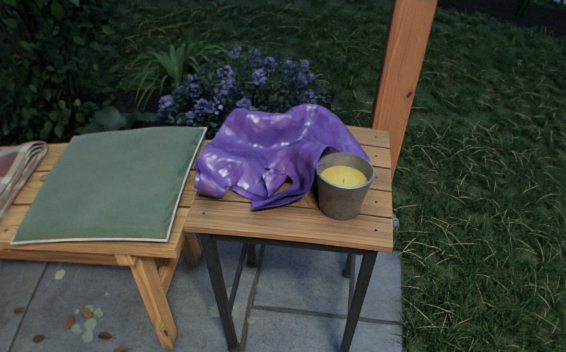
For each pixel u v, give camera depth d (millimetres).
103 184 753
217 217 681
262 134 750
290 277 1266
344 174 673
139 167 781
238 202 708
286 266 1286
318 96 1156
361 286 810
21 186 792
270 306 1213
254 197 706
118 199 729
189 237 1138
